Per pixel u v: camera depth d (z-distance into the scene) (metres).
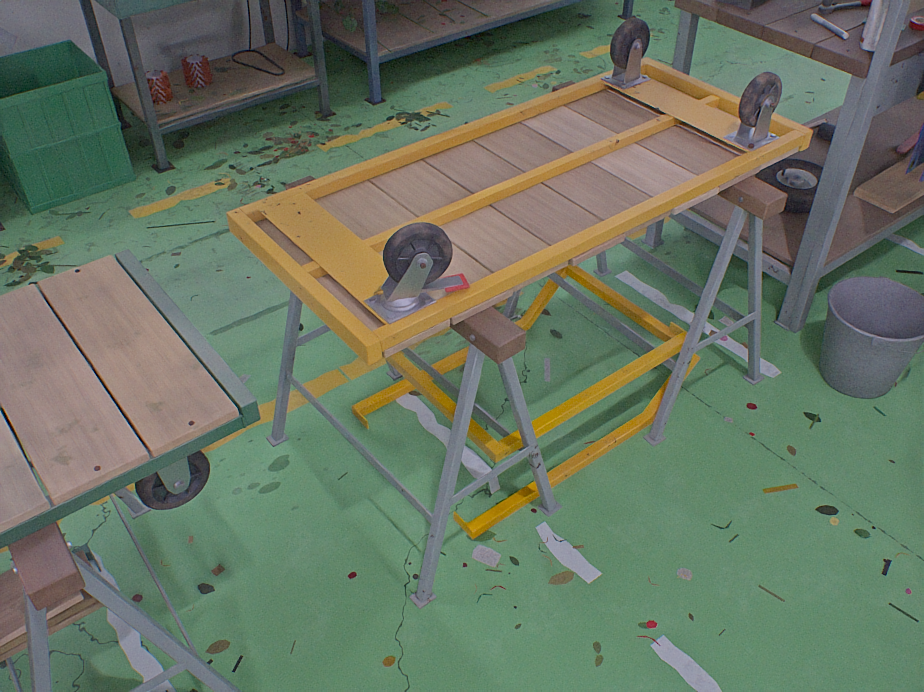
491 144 2.111
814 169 2.890
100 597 1.366
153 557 2.081
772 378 2.535
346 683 1.842
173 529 2.142
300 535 2.127
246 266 2.958
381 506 2.192
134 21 3.774
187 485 1.481
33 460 1.321
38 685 1.385
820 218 2.439
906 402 2.459
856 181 2.974
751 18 2.357
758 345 2.413
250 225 1.798
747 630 1.931
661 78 2.367
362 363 2.590
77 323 1.563
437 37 3.897
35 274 2.929
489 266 1.738
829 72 4.089
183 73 3.566
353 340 1.552
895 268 2.934
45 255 3.011
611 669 1.863
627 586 2.016
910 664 1.869
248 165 3.466
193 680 1.849
